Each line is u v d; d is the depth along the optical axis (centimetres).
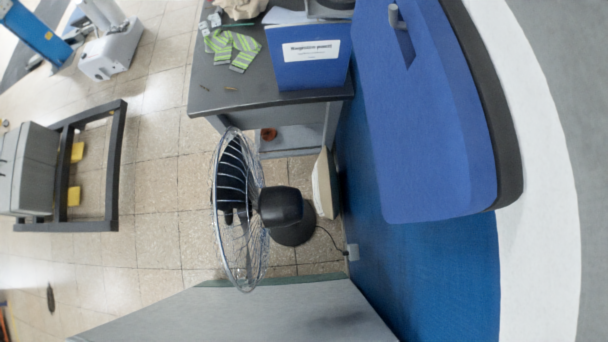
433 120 21.9
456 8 20.8
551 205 15.2
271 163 167.1
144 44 187.9
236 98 80.4
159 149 169.0
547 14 11.5
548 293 14.8
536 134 16.4
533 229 17.5
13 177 106.4
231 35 85.2
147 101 176.4
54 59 172.6
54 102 180.1
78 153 160.6
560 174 14.1
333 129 115.4
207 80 81.9
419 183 26.7
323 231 159.6
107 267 152.6
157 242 157.2
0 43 222.0
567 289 12.6
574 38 9.8
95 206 160.9
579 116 11.4
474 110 18.6
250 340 56.3
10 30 96.9
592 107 10.0
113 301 147.9
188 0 197.3
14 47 209.7
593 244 10.6
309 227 157.9
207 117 88.4
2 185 105.2
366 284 98.8
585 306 10.3
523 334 17.0
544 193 16.0
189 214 160.9
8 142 111.8
